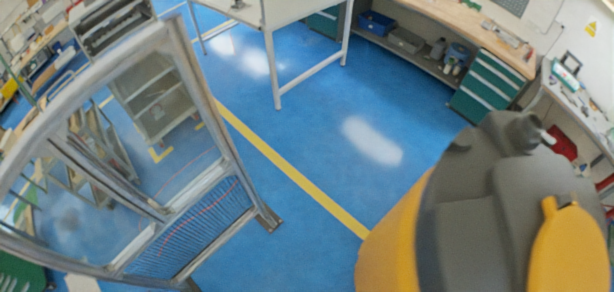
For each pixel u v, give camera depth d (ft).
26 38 7.745
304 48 9.114
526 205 1.704
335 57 7.740
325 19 8.781
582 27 3.584
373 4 9.370
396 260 2.535
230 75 8.251
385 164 6.462
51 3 8.634
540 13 4.614
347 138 6.876
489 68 5.452
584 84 4.565
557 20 4.246
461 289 1.454
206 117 2.375
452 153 2.372
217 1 5.692
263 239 5.374
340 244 5.354
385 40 8.652
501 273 1.483
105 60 1.208
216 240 4.545
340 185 6.127
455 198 2.017
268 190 6.017
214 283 4.766
